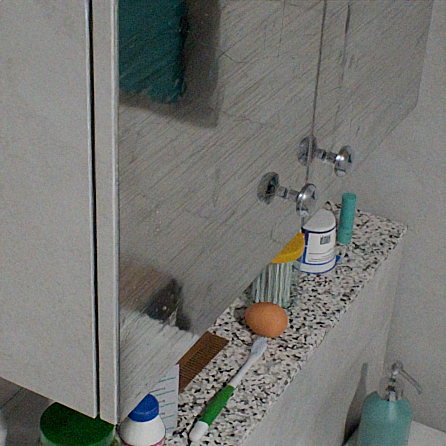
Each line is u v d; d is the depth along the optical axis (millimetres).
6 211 836
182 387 1248
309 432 1444
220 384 1261
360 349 1552
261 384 1264
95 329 855
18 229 839
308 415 1413
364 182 1600
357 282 1442
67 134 766
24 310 881
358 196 1617
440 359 1683
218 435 1191
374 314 1563
